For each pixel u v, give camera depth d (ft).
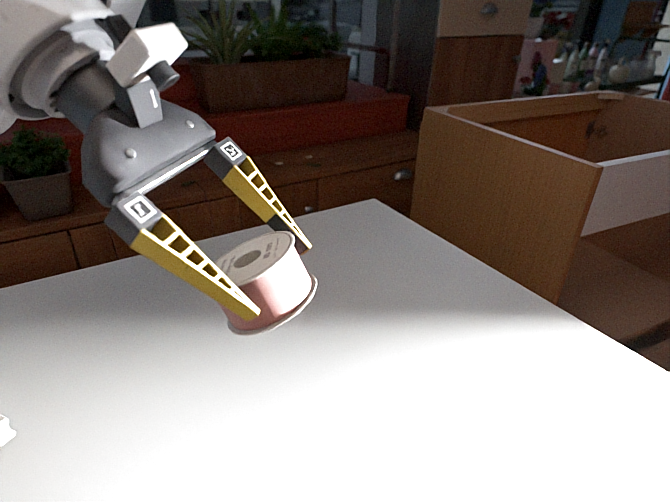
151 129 0.980
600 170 2.603
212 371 1.715
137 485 1.313
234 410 1.555
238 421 1.515
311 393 1.627
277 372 1.716
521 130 4.605
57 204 3.882
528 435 1.484
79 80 0.917
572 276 4.726
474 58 6.307
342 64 5.759
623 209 2.910
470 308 2.090
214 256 2.472
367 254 2.516
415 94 6.447
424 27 5.971
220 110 5.259
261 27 5.217
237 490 1.304
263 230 2.755
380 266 2.406
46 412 1.536
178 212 4.430
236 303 0.958
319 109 5.695
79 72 0.917
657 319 4.104
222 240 2.635
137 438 1.452
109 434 1.463
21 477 1.329
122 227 0.882
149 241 0.882
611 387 1.674
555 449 1.439
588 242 5.399
